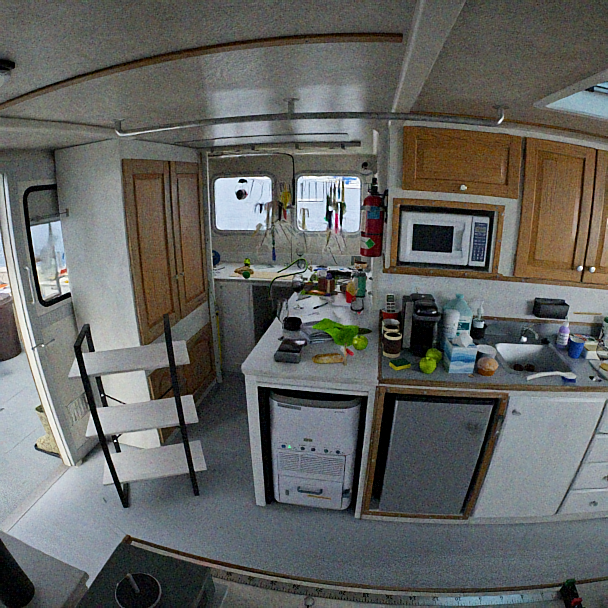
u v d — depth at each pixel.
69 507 1.818
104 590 0.563
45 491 1.898
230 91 1.019
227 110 1.305
